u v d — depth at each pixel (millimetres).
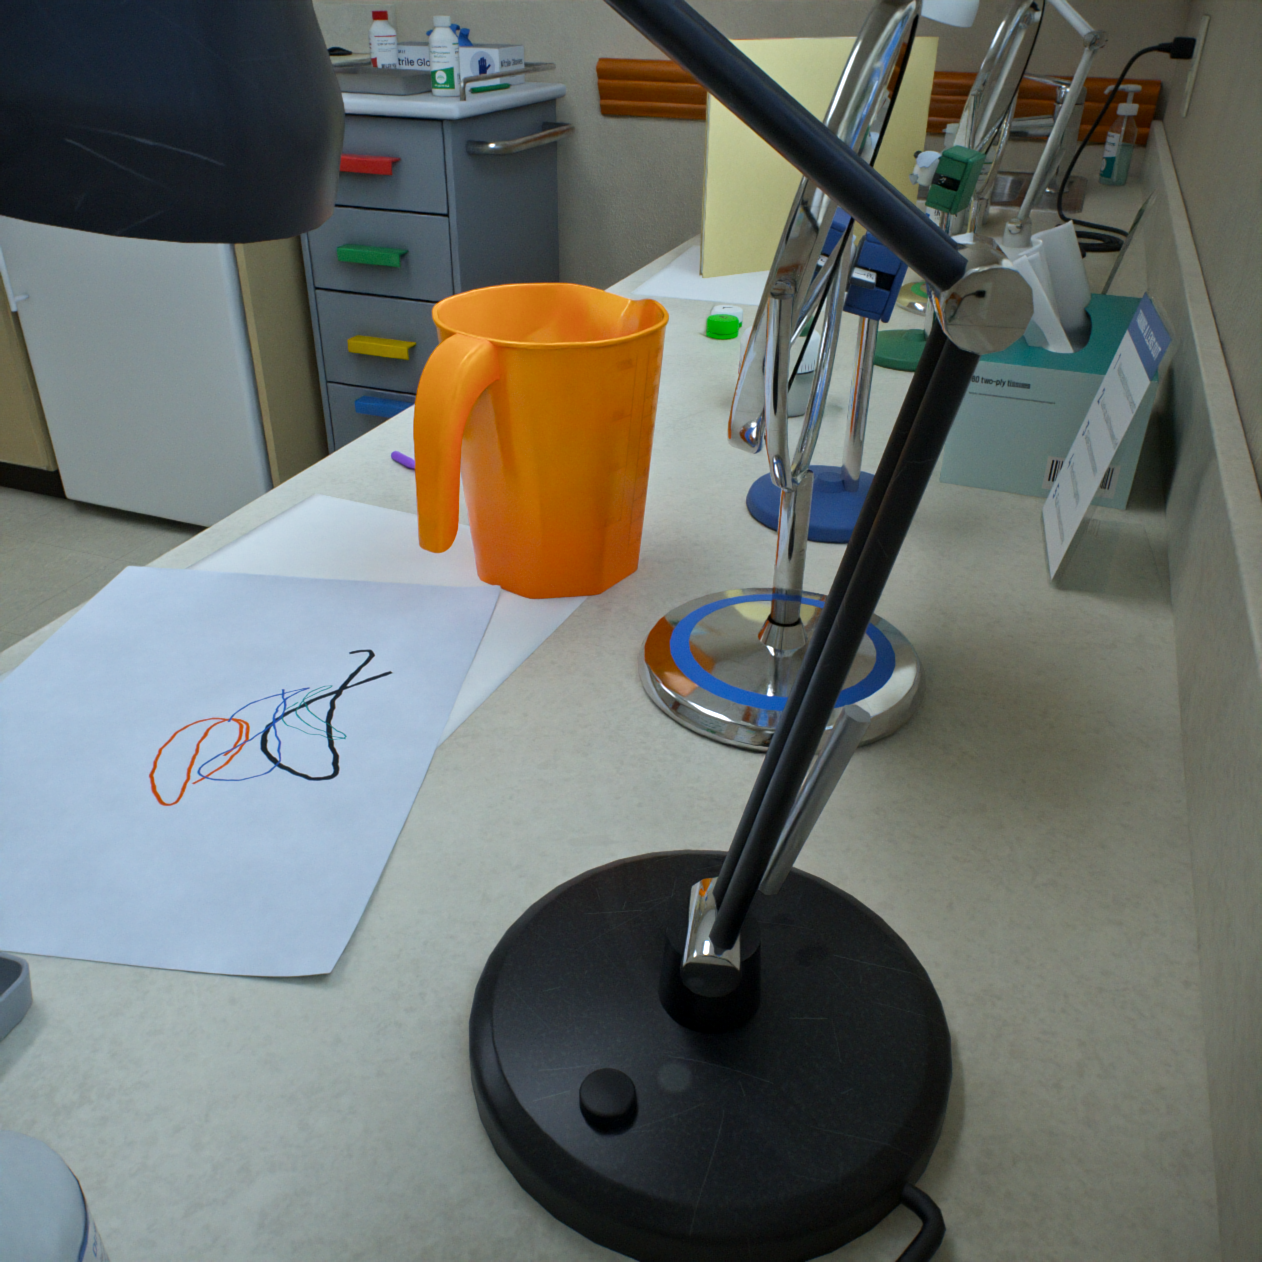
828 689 271
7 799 455
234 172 210
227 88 205
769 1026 336
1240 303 702
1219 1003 350
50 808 451
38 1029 358
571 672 544
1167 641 577
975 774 479
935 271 220
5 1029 351
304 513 697
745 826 320
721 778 474
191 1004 367
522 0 2177
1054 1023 365
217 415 2179
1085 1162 323
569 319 632
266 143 214
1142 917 407
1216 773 418
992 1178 318
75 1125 329
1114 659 561
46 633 569
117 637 565
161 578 620
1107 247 1392
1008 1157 324
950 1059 336
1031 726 510
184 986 374
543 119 2168
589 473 566
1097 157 1955
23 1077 343
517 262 2181
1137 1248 301
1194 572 556
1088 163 1964
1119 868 429
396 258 1974
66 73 185
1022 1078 347
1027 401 709
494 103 1931
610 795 463
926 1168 320
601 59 2155
